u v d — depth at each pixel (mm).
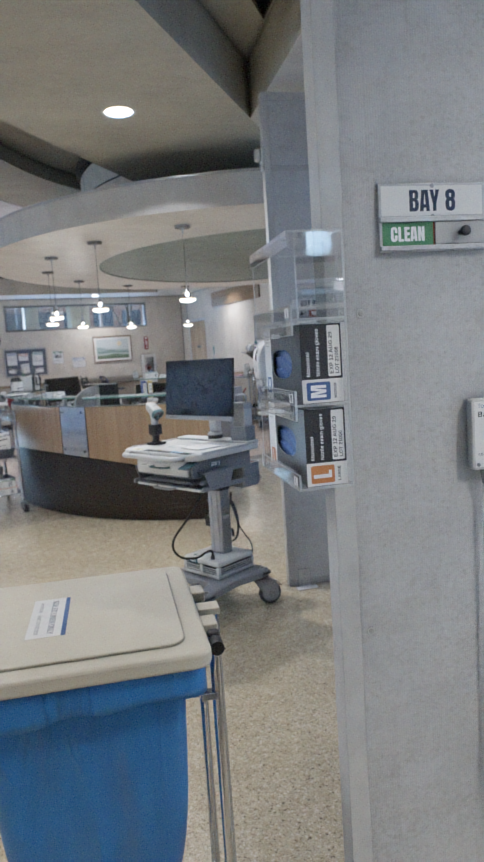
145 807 1152
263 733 2386
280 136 3564
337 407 1054
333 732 2364
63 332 14792
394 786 1256
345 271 1135
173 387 3577
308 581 3849
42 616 1260
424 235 1150
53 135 4154
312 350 1036
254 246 6401
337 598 1206
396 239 1141
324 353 1041
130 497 5632
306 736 2350
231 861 1234
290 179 3598
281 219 3610
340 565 1186
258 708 2554
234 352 13647
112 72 3298
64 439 5911
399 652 1229
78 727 1102
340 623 1201
